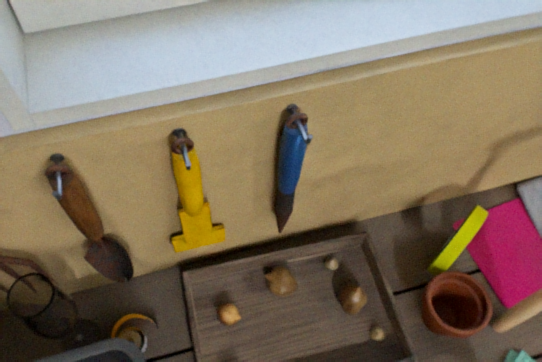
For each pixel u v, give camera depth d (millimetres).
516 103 655
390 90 555
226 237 776
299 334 761
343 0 548
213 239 732
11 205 552
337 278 805
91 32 524
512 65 577
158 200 626
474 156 760
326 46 514
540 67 596
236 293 793
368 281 803
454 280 749
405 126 631
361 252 827
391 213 872
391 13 537
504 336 766
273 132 564
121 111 500
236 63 503
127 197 600
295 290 775
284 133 534
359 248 831
